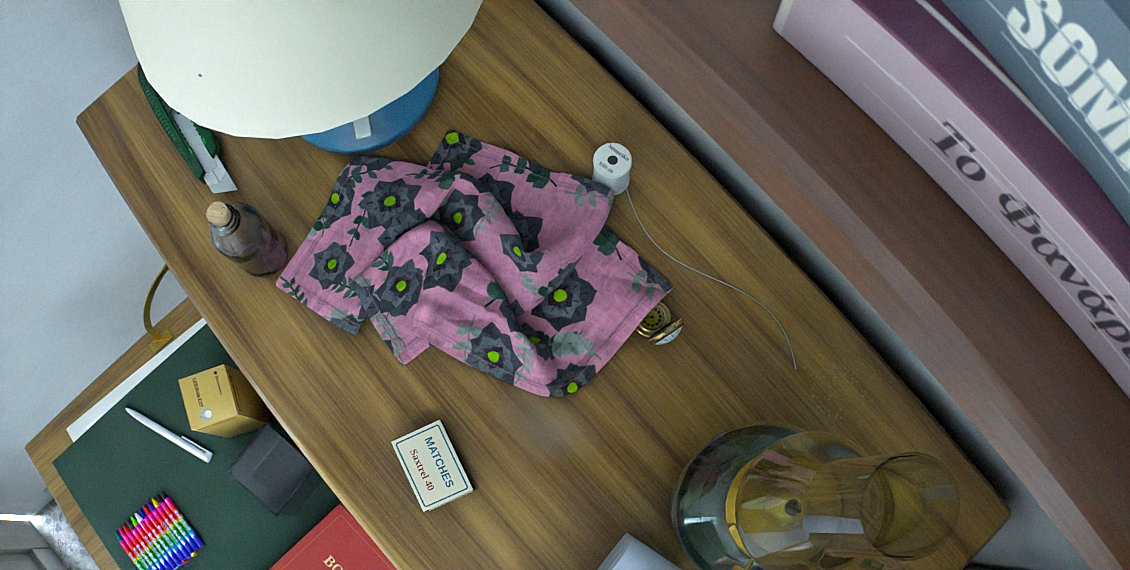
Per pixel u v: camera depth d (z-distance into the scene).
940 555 0.584
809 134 0.156
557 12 0.729
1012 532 0.657
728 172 0.677
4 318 1.155
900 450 0.605
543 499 0.609
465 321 0.626
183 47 0.437
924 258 0.150
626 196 0.660
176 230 0.670
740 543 0.469
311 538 1.012
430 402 0.629
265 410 1.063
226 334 0.647
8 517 1.736
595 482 0.611
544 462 0.615
